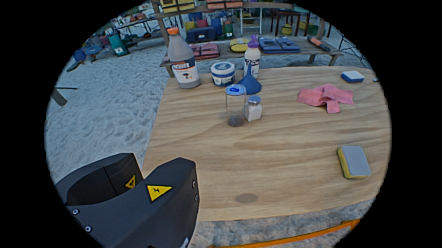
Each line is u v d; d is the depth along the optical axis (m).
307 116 0.517
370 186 0.339
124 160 0.126
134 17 2.713
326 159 0.409
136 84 2.205
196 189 0.130
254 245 0.753
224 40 3.040
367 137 0.436
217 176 0.412
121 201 0.072
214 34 2.955
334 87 0.607
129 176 0.132
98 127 1.680
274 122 0.514
